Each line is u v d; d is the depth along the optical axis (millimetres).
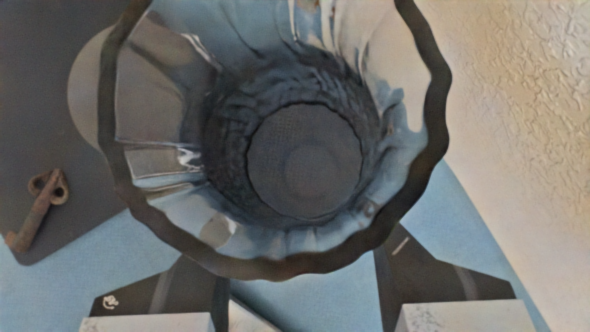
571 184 415
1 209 287
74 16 289
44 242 286
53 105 288
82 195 286
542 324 284
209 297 142
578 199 418
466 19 425
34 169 287
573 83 333
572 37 308
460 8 424
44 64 289
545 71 357
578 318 582
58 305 288
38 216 279
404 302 141
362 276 286
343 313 285
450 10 443
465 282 146
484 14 392
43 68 289
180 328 132
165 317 134
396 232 170
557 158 412
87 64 253
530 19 338
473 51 446
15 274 289
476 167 620
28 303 289
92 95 253
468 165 646
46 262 289
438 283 146
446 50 502
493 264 284
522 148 465
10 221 287
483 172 606
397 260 156
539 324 284
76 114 252
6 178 287
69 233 286
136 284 147
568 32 309
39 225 286
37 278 289
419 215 286
